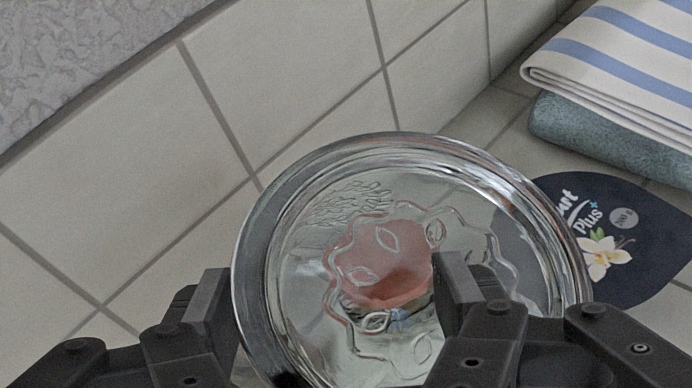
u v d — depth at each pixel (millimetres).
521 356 133
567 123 443
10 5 211
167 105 281
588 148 440
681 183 410
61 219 266
